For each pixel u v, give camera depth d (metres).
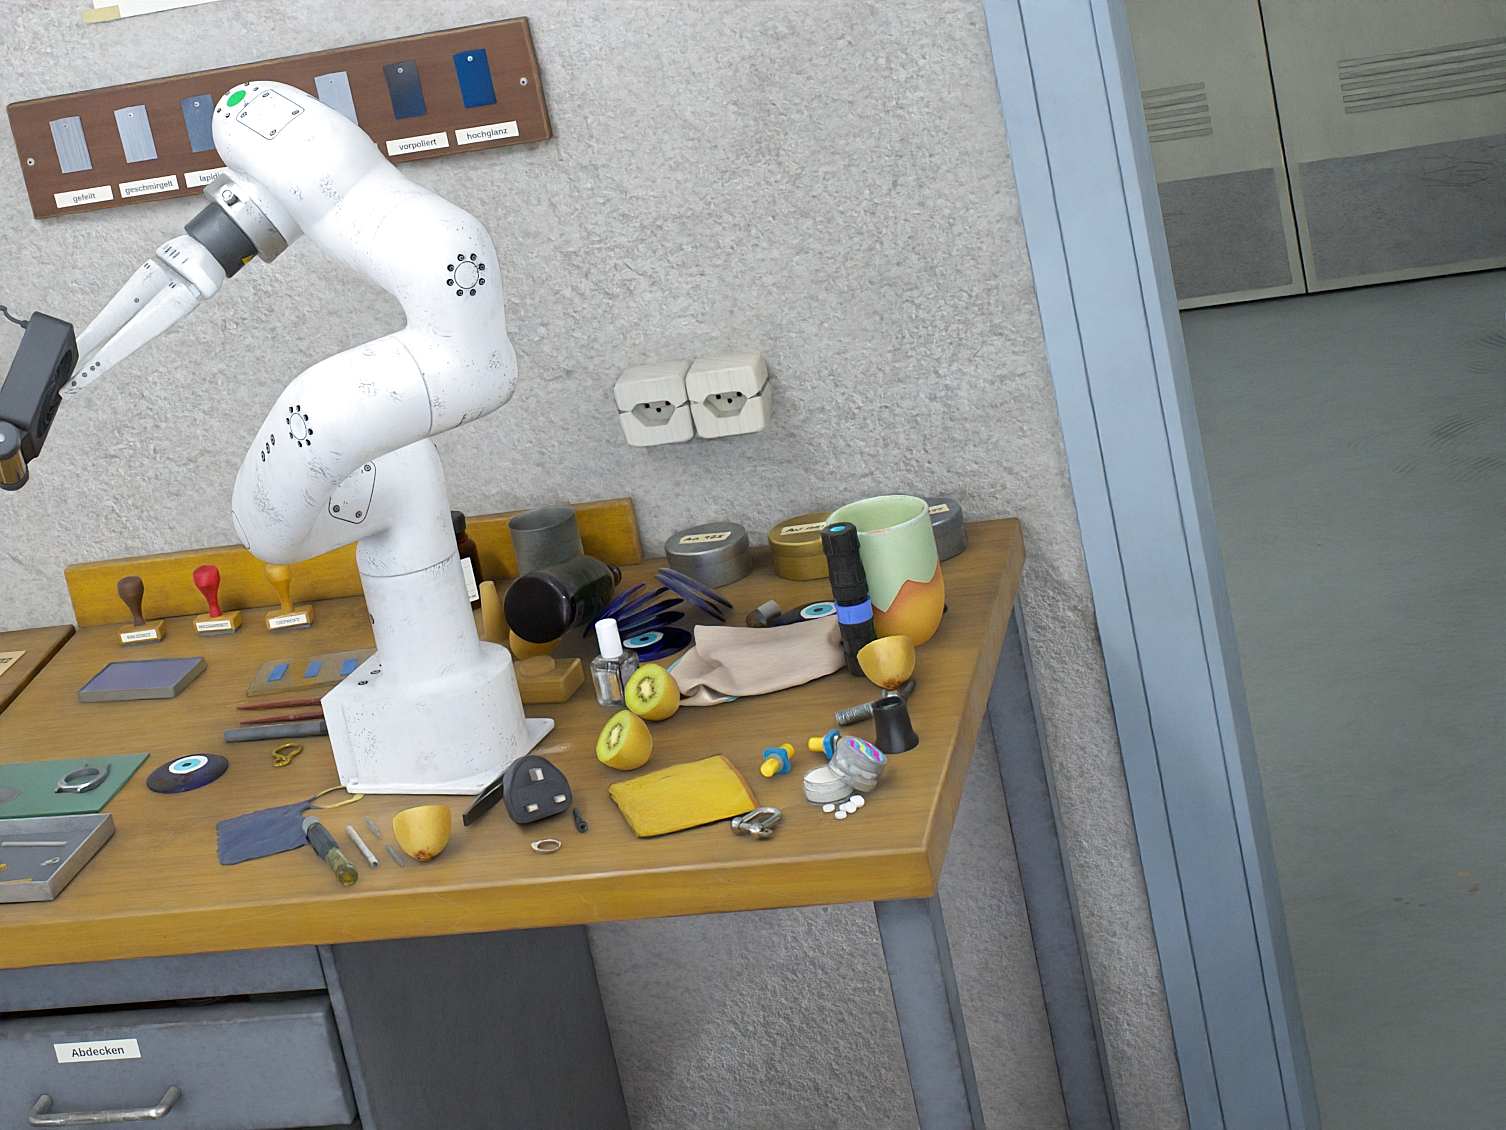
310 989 2.786
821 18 2.882
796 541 2.918
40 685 3.101
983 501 2.969
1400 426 5.568
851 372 2.967
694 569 2.953
